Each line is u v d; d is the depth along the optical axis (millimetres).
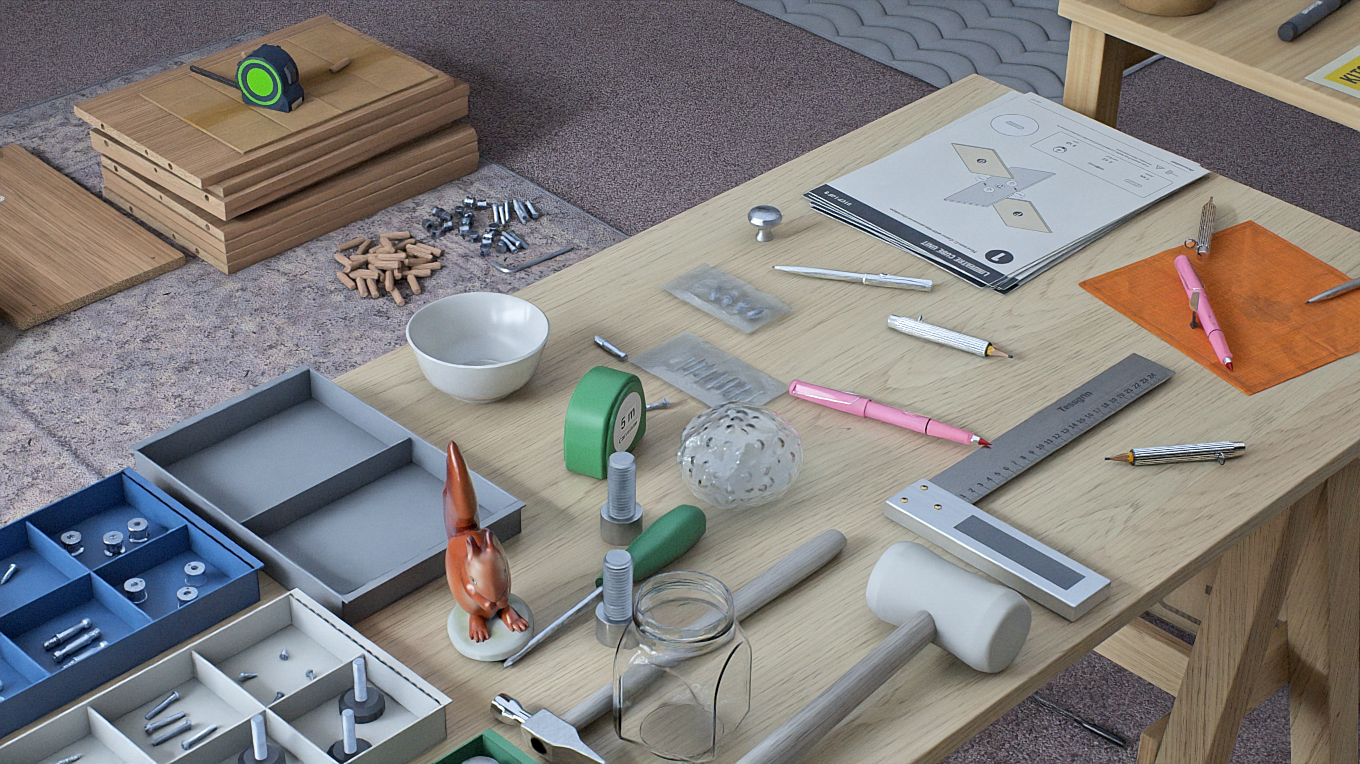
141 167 3333
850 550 1733
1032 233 2097
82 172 3502
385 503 1770
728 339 1965
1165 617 2677
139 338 3133
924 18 3985
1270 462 1830
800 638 1650
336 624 1612
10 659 1609
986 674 1622
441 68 3814
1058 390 1909
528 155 3577
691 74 3807
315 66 3481
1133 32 2288
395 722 1571
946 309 2007
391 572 1660
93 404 3006
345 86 3429
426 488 1786
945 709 1592
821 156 2227
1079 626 1665
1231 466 1825
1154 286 2040
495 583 1560
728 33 3933
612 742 1561
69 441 2940
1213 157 3599
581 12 3992
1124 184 2173
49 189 3426
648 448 1835
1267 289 2038
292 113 3358
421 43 3888
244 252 3273
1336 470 1850
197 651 1598
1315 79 2185
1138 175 2187
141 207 3380
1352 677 2248
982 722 1597
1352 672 2243
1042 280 2048
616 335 1968
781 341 1963
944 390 1907
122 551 1716
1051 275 2055
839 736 1568
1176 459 1823
